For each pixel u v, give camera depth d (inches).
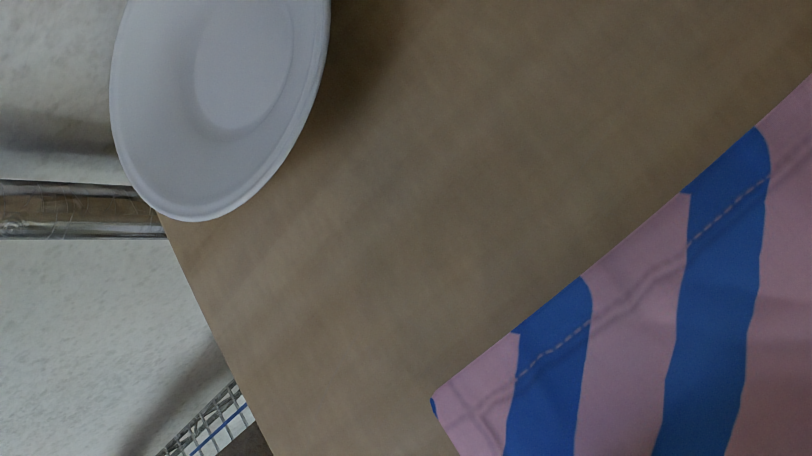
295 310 8.09
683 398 5.53
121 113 8.79
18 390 18.36
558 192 6.24
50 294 15.49
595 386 6.00
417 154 7.11
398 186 7.25
